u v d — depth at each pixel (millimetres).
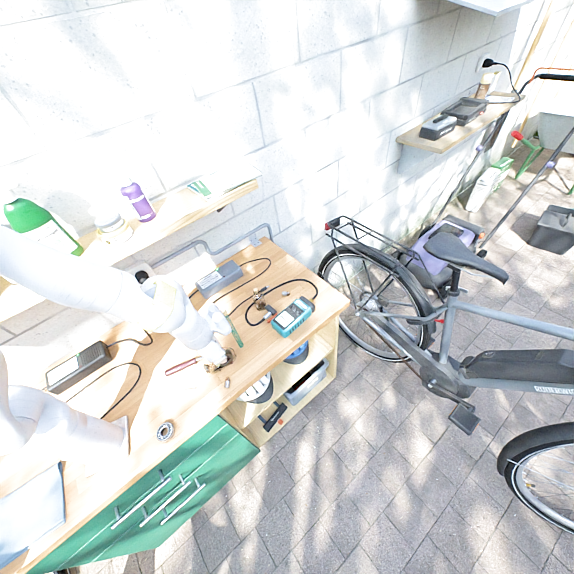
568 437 824
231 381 786
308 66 912
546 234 1925
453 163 2112
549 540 1061
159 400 777
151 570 1153
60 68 566
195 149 828
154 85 680
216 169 906
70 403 807
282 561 1119
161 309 427
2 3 481
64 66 568
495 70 1729
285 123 976
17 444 466
